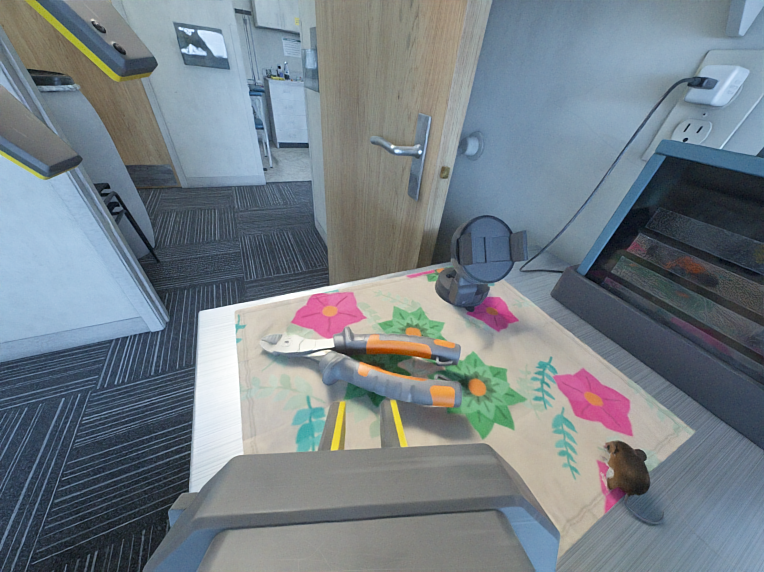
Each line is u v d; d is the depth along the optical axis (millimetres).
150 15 2078
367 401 231
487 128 591
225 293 1645
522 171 539
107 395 1105
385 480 83
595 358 297
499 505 77
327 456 92
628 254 300
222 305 1565
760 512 197
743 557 175
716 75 277
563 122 454
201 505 75
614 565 166
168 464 944
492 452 96
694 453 226
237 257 1951
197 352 253
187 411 1088
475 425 224
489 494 79
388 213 708
